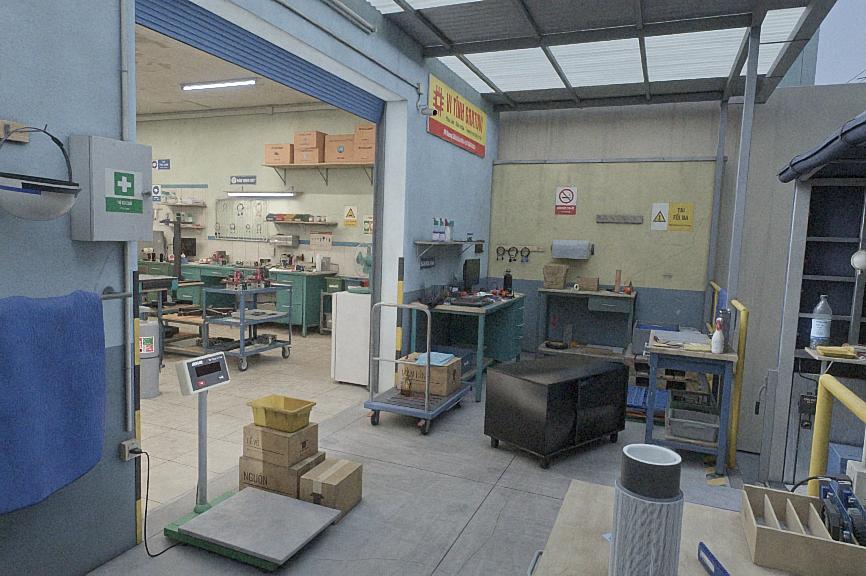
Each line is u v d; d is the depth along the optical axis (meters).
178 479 3.096
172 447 3.540
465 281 5.668
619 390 3.849
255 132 8.308
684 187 6.101
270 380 5.194
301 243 8.126
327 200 7.901
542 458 3.420
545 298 6.785
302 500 2.731
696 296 6.131
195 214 8.882
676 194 6.137
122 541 2.380
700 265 6.094
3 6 1.820
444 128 5.334
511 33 4.414
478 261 6.009
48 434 1.925
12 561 1.969
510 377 3.538
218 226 8.714
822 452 1.705
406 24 4.334
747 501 1.179
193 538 2.420
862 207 3.126
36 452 1.857
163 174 9.089
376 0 3.915
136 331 2.366
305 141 7.614
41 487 1.873
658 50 4.690
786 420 3.313
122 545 2.381
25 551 2.008
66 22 2.010
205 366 2.570
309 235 8.062
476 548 2.520
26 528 2.006
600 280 6.518
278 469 2.806
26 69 1.897
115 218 2.108
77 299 1.989
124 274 2.288
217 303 8.307
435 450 3.651
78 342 1.992
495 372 3.637
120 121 2.233
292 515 2.554
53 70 1.980
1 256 1.867
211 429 3.880
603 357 6.002
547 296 6.735
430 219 5.228
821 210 3.224
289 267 7.868
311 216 7.817
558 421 3.431
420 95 4.830
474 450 3.675
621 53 4.802
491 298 5.502
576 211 6.569
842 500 1.137
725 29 4.169
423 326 5.255
